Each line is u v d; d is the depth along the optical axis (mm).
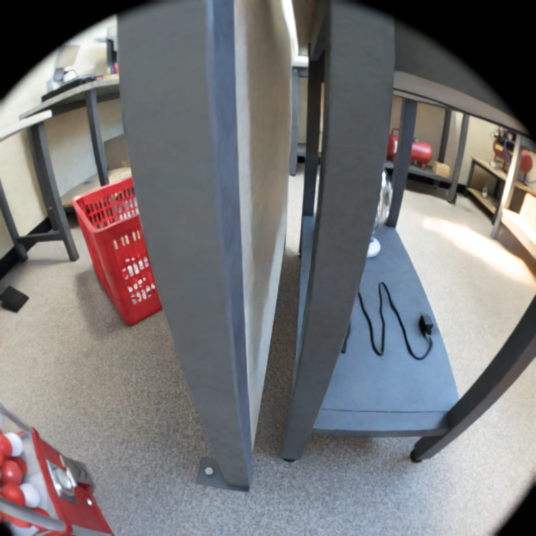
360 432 470
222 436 349
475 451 559
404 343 600
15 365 785
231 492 559
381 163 176
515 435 557
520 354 278
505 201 1243
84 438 631
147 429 668
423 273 1129
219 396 275
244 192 200
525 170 1260
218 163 129
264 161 291
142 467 592
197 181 134
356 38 113
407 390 513
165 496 544
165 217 151
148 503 527
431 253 1254
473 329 884
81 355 834
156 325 930
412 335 616
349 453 617
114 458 602
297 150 1875
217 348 223
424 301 701
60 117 1308
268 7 187
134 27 75
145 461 605
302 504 534
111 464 589
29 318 959
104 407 706
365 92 142
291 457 579
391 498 518
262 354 510
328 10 102
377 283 754
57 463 455
